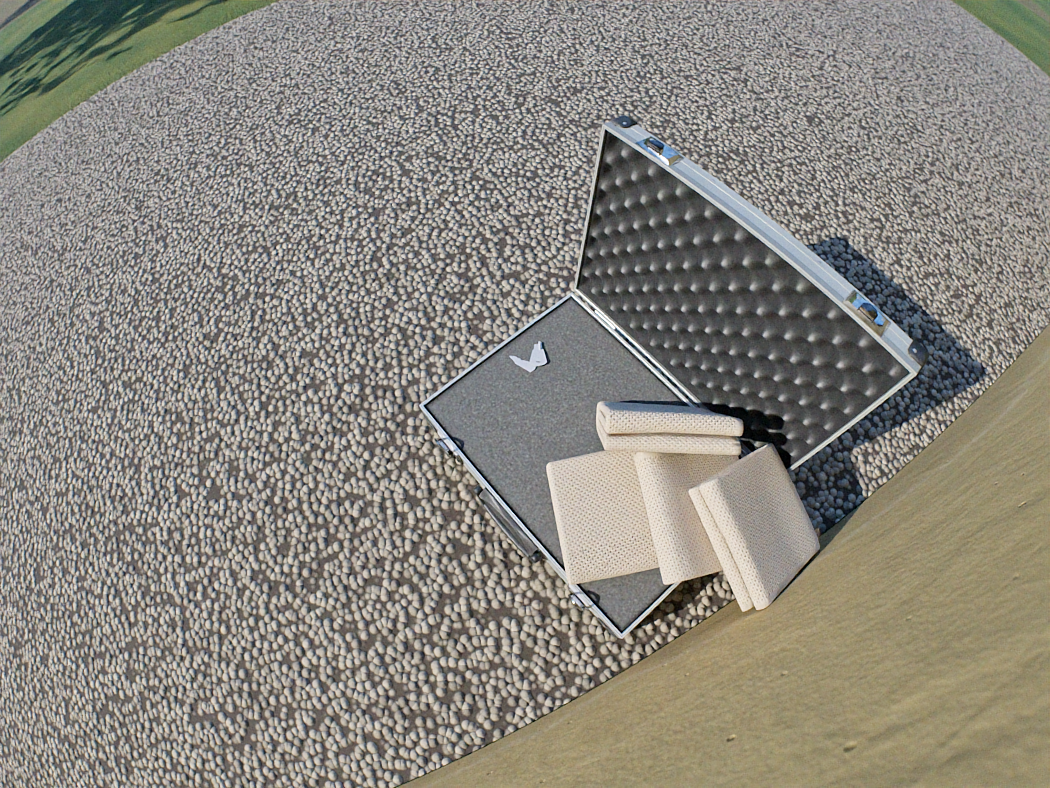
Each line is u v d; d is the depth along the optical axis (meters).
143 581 0.705
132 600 0.690
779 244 0.480
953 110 1.286
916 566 0.331
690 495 0.599
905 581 0.320
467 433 0.742
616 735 0.397
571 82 1.217
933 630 0.223
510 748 0.546
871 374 0.479
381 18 1.420
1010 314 0.935
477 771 0.503
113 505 0.757
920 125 1.220
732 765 0.230
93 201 1.103
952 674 0.172
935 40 1.537
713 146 1.112
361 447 0.808
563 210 1.015
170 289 0.952
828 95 1.244
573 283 0.938
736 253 0.540
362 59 1.299
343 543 0.745
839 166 1.105
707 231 0.554
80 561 0.710
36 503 0.750
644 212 0.620
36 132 1.371
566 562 0.627
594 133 1.123
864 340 0.458
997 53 1.596
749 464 0.609
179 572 0.715
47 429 0.816
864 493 0.774
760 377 0.619
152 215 1.055
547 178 1.055
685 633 0.686
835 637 0.316
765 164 1.092
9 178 1.230
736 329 0.609
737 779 0.212
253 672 0.659
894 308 0.928
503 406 0.759
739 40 1.356
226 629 0.683
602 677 0.670
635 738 0.363
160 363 0.876
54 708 0.593
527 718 0.646
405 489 0.781
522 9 1.415
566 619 0.704
